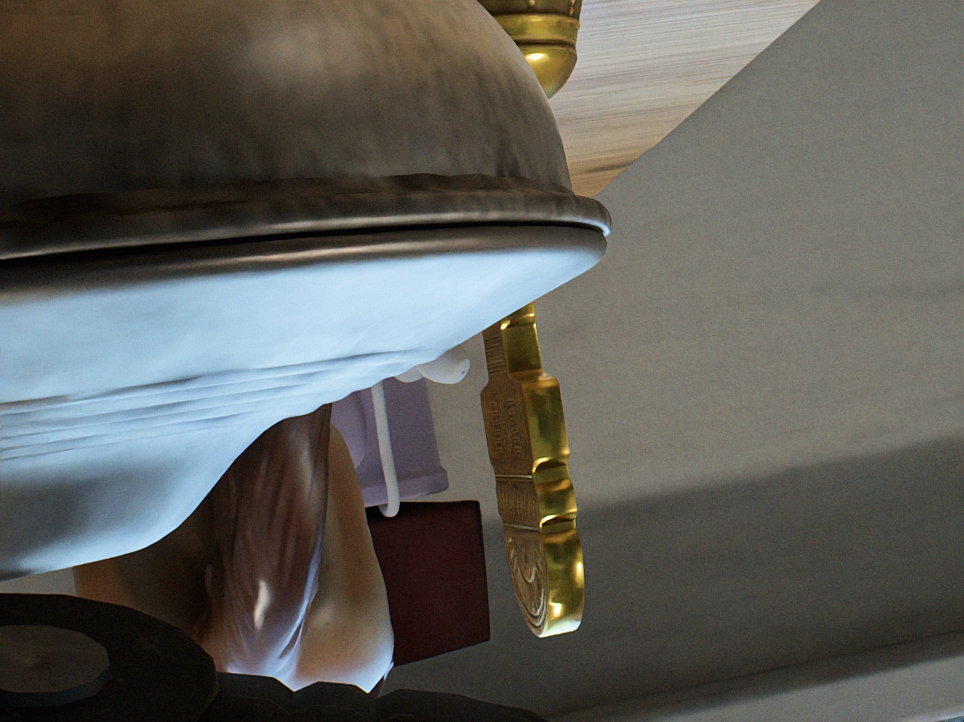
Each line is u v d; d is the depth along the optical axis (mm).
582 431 873
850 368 905
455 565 726
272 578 297
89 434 146
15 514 152
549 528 250
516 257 155
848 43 930
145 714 76
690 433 884
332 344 150
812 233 911
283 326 142
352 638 335
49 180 125
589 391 877
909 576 895
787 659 877
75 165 126
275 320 140
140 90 131
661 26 460
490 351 265
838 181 918
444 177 149
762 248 905
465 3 167
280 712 79
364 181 142
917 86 934
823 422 898
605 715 824
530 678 851
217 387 147
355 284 141
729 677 870
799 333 902
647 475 877
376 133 144
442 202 144
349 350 154
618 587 866
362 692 83
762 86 917
